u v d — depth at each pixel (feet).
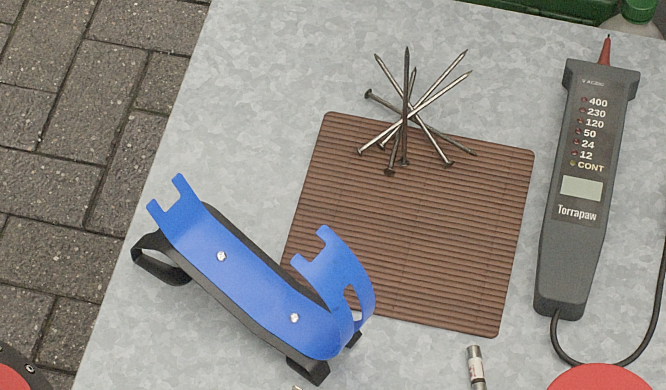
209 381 3.576
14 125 7.188
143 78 7.346
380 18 4.153
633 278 3.735
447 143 3.924
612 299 3.703
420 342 3.637
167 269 3.725
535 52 4.098
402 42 4.111
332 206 3.820
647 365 3.610
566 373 3.243
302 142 3.936
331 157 3.897
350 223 3.794
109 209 6.948
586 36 4.129
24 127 7.182
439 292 3.694
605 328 3.661
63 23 7.517
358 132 3.939
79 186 7.017
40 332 6.622
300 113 3.984
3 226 6.912
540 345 3.636
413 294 3.690
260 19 4.147
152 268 3.726
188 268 3.584
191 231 3.607
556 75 4.059
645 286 3.723
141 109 7.257
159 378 3.579
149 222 3.804
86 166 7.076
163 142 3.931
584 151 3.825
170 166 3.892
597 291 3.715
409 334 3.648
